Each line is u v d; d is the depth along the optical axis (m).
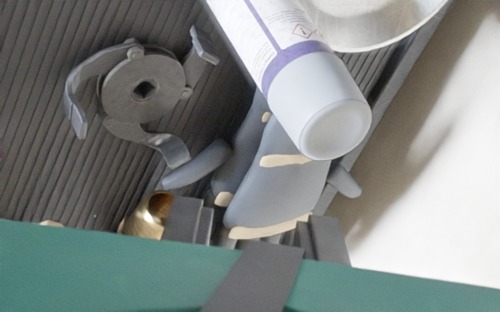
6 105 0.781
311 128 0.653
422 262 0.969
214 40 0.819
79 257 0.106
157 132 0.850
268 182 0.869
